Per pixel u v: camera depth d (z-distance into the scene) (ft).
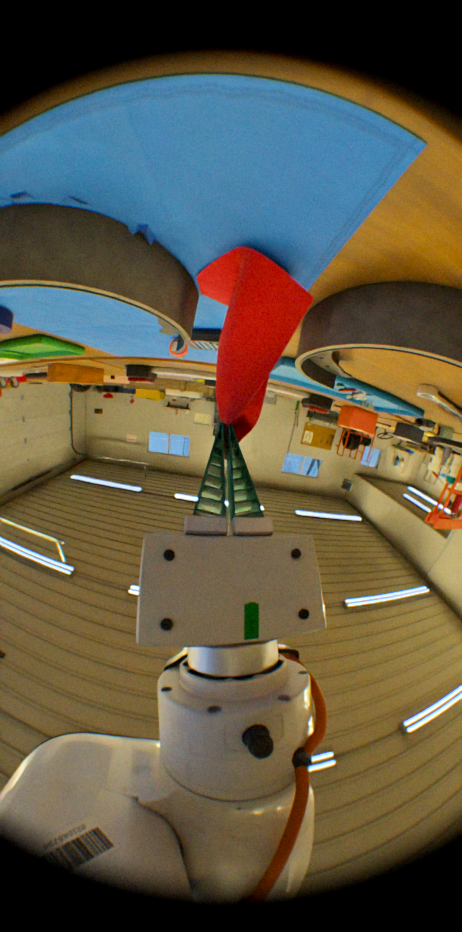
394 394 1.251
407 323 0.282
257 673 0.253
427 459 21.189
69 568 7.582
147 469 22.071
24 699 2.330
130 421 20.056
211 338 0.931
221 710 0.164
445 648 5.121
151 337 1.146
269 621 0.285
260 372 0.510
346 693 4.419
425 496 19.601
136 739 0.199
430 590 9.214
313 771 2.078
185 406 19.705
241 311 0.407
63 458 17.058
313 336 0.526
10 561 6.597
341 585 10.088
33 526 9.421
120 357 2.029
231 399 0.576
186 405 19.671
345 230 0.189
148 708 3.653
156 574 0.299
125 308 0.672
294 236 0.242
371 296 0.321
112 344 1.320
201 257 0.353
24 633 4.189
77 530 10.523
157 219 0.217
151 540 0.328
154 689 4.286
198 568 0.318
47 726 2.036
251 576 0.325
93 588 7.301
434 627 6.457
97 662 4.521
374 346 0.362
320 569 11.364
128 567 9.172
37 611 5.218
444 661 4.545
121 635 5.801
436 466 18.763
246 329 0.440
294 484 22.987
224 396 0.584
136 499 15.578
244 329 0.441
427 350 0.271
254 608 0.294
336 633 7.074
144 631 0.244
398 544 13.883
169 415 19.988
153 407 19.625
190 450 21.385
